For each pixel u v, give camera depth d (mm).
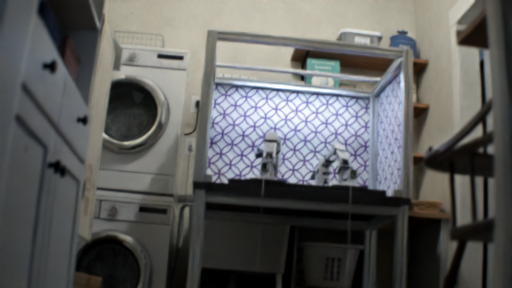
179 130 3357
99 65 2334
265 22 4277
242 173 3294
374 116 3393
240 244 3309
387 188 3070
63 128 1551
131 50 3438
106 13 4165
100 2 2020
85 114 1817
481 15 1421
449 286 1455
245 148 3328
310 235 3950
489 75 3443
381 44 4319
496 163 1082
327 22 4320
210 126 3303
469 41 1551
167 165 3305
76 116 1694
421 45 4233
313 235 3951
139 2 4231
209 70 2753
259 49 4223
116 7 4207
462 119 3403
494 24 1127
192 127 4050
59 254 1627
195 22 4230
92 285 2271
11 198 1168
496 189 1072
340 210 2644
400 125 2934
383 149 3216
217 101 3380
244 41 2815
